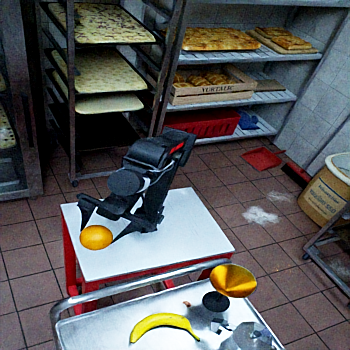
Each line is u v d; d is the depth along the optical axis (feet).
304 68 8.872
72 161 7.142
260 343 2.836
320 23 8.179
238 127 9.843
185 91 7.669
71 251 4.913
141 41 5.676
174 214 4.328
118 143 7.486
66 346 3.025
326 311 6.574
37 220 7.206
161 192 3.544
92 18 6.122
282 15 8.695
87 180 8.263
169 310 3.395
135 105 6.832
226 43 7.294
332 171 7.354
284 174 9.475
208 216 4.381
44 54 7.366
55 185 8.002
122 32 5.793
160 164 2.529
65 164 8.566
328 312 6.565
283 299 6.633
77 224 4.010
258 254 7.347
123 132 7.804
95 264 3.659
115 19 6.188
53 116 8.691
